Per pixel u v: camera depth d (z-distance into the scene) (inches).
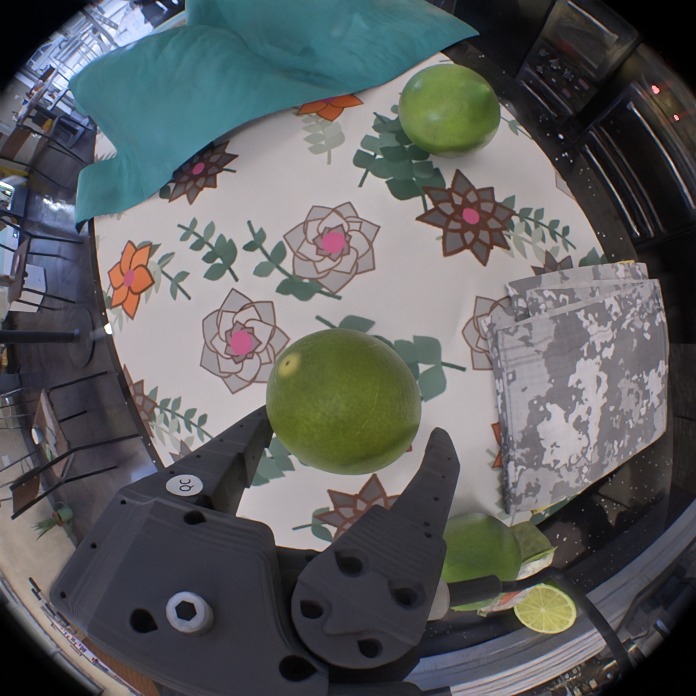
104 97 2.48
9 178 42.53
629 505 4.28
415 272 4.74
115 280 5.35
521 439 4.21
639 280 3.75
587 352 3.80
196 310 5.11
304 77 4.23
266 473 5.05
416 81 2.90
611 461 3.64
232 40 2.99
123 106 2.81
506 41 20.82
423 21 3.87
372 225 4.78
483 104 2.67
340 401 2.52
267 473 5.05
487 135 3.25
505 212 4.54
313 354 2.73
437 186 4.65
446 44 4.31
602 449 3.72
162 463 5.36
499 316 4.47
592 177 4.29
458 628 4.79
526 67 22.61
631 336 3.67
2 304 45.96
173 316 5.17
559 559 4.52
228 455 2.64
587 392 3.81
